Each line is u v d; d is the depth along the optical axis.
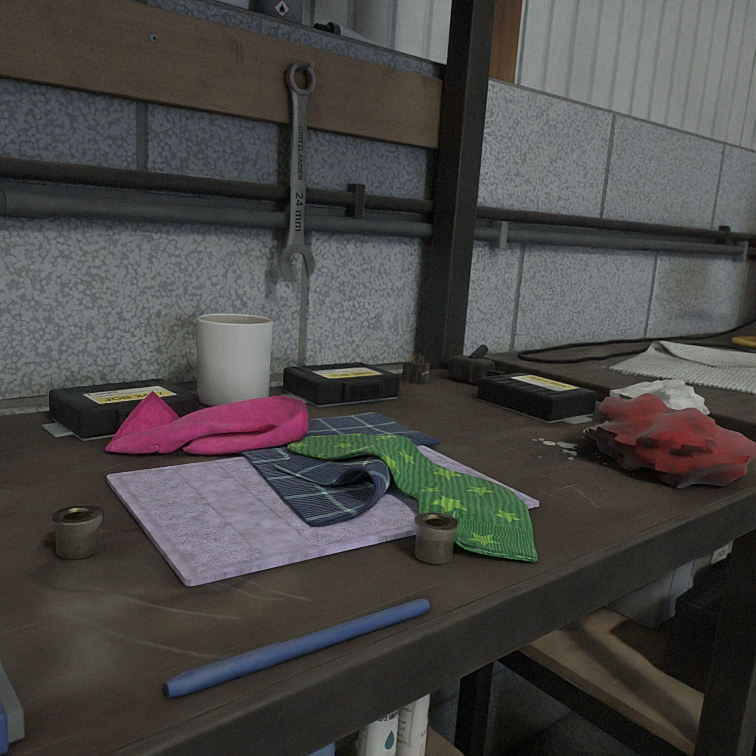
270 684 0.314
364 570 0.423
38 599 0.368
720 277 1.721
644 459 0.608
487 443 0.695
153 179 0.781
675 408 0.750
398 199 1.011
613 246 1.371
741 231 1.741
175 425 0.601
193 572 0.396
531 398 0.798
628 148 1.368
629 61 1.636
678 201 1.526
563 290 1.330
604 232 1.380
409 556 0.445
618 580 0.484
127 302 0.809
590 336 1.418
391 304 1.063
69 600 0.369
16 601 0.365
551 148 1.224
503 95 1.123
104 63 0.723
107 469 0.557
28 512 0.471
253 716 0.300
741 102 2.006
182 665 0.323
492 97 1.109
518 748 1.565
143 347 0.832
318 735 0.328
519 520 0.494
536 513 0.528
